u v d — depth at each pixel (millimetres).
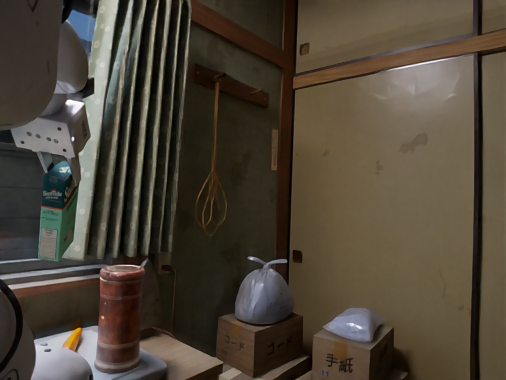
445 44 1452
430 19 1505
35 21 141
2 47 125
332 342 1252
